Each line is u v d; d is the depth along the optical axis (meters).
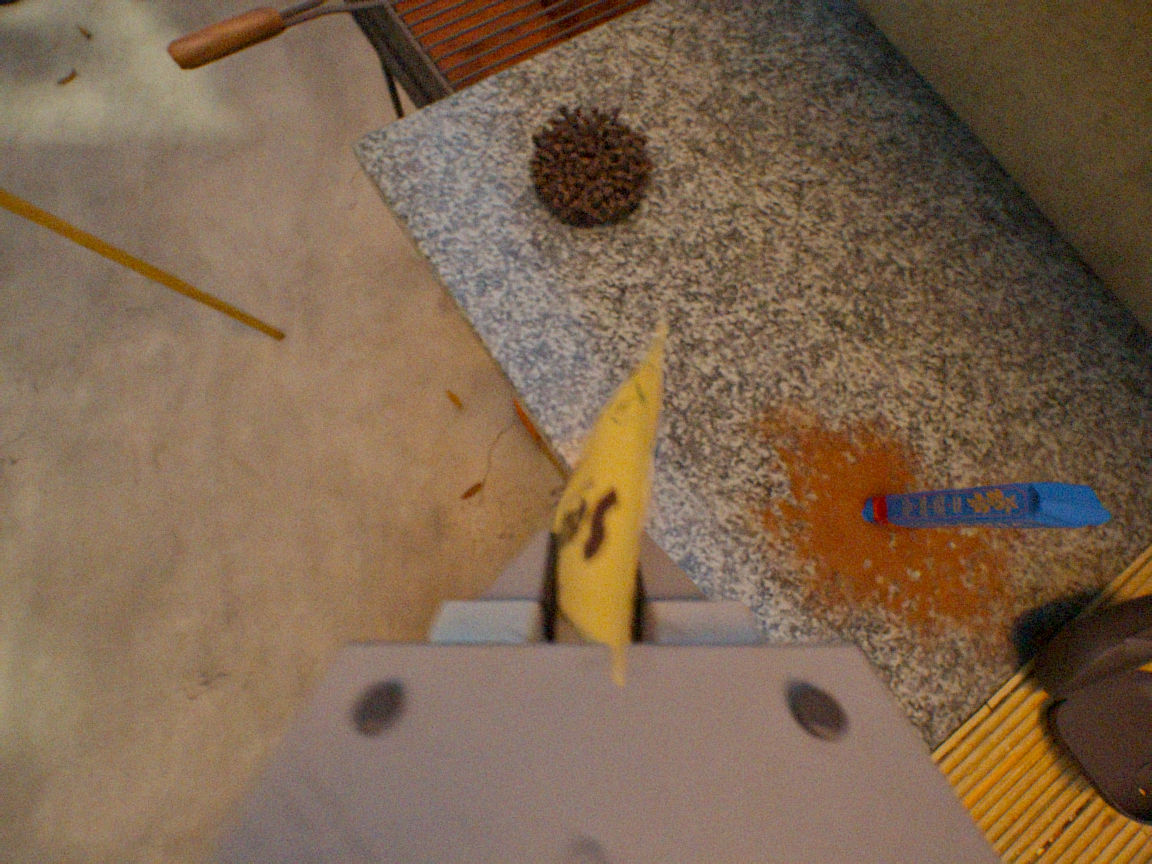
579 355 0.305
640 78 0.351
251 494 1.093
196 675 1.012
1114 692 0.285
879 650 0.282
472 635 0.072
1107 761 0.265
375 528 1.099
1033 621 0.293
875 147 0.355
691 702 0.051
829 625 0.283
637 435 0.073
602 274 0.317
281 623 1.045
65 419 1.094
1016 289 0.340
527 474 1.149
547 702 0.051
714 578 0.284
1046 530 0.305
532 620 0.075
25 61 1.267
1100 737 0.272
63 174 1.211
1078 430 0.321
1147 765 0.262
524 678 0.054
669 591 0.085
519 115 0.337
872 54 0.373
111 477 1.077
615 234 0.324
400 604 1.071
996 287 0.339
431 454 1.141
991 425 0.317
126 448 1.091
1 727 0.965
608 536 0.068
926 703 0.279
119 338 1.139
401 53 0.537
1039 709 0.281
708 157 0.341
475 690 0.053
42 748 0.963
